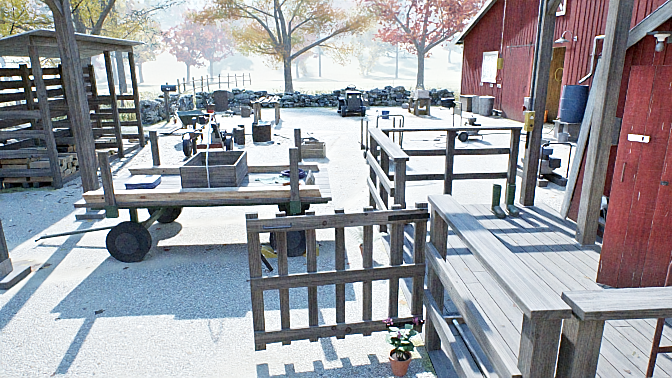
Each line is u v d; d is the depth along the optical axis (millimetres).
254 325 2779
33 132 6667
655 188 3363
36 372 2743
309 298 2792
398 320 2922
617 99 4158
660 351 1985
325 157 9026
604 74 4139
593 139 4326
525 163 5723
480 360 2763
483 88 17140
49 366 2797
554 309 1441
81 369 2767
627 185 3468
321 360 2829
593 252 4388
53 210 5849
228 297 3609
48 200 6291
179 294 3664
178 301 3555
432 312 2611
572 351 1510
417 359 2829
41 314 3387
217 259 4320
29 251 4551
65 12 4946
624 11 3943
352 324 2872
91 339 3070
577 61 11061
